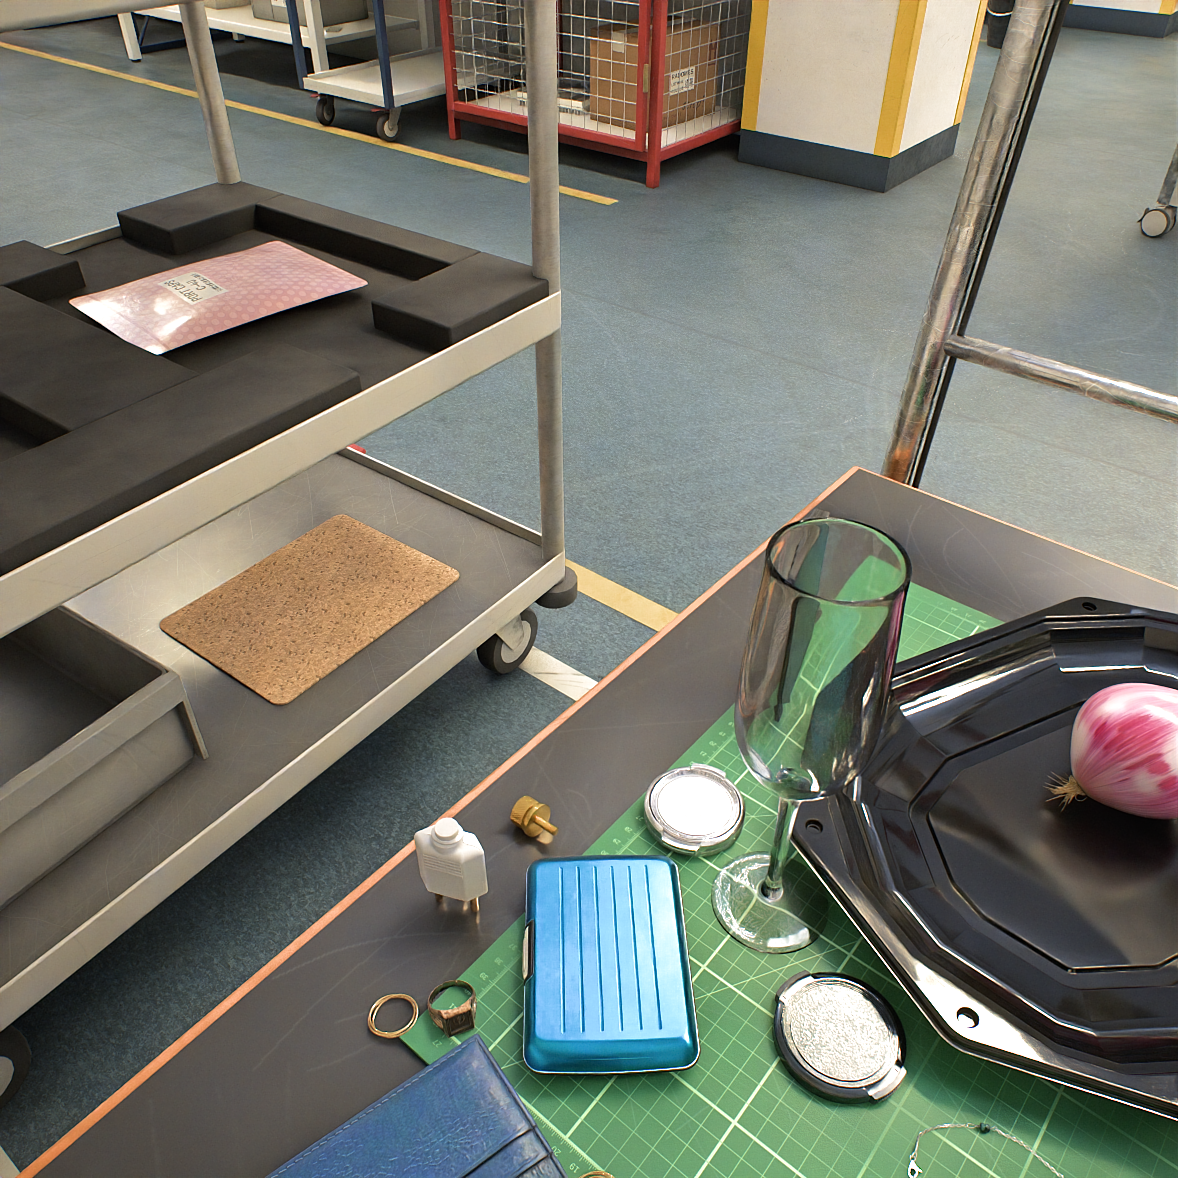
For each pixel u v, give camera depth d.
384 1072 0.434
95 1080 0.928
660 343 2.152
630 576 1.519
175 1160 0.406
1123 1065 0.410
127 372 0.838
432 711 1.298
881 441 1.831
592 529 1.615
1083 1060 0.411
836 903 0.496
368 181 3.031
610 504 1.671
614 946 0.454
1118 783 0.506
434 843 0.459
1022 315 2.267
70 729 0.996
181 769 0.968
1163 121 3.574
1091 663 0.619
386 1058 0.439
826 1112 0.418
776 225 2.729
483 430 1.862
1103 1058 0.412
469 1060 0.427
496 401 1.950
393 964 0.474
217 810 0.931
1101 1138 0.410
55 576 0.676
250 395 0.806
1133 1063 0.411
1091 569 0.713
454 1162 0.397
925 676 0.589
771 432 1.857
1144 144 3.345
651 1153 0.406
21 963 0.810
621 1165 0.402
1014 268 2.487
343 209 2.831
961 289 0.749
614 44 2.990
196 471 0.744
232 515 1.307
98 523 0.694
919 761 0.562
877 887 0.490
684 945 0.459
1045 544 0.736
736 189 2.972
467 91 3.920
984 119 0.698
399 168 3.133
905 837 0.522
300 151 3.278
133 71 4.192
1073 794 0.538
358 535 1.267
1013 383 2.009
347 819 1.162
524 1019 0.436
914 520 0.760
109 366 0.847
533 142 0.918
